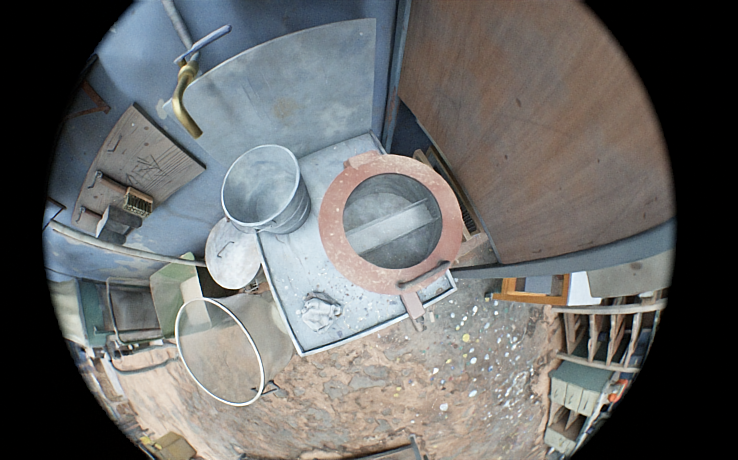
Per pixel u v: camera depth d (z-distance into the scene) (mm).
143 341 486
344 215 559
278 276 588
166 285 874
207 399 895
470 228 777
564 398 494
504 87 213
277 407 947
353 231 441
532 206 271
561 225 212
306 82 406
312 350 510
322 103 498
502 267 401
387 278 331
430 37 279
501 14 111
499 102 242
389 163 389
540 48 103
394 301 565
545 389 814
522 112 208
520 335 1051
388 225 469
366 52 375
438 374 1025
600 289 130
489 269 459
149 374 842
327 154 700
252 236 794
